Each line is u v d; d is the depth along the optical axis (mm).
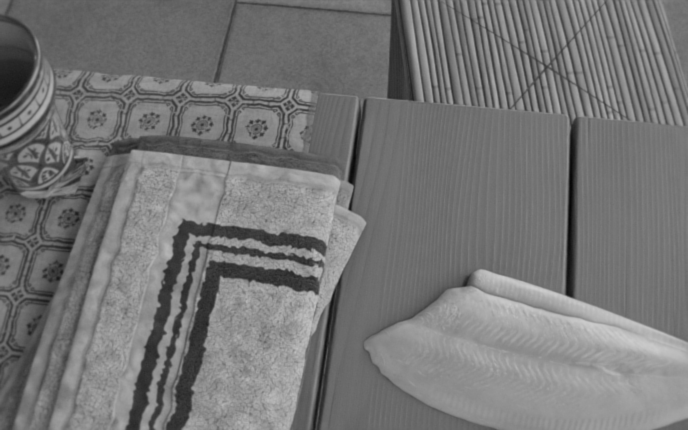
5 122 520
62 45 1479
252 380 525
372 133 635
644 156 619
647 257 586
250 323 540
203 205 577
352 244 588
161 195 582
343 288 584
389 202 610
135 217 575
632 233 594
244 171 587
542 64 992
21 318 581
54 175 608
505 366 546
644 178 612
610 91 974
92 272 564
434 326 563
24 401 532
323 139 634
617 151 622
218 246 564
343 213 592
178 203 579
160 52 1464
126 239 568
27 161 574
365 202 611
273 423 518
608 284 578
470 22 1022
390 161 624
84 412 519
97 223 584
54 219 613
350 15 1482
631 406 537
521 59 997
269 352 532
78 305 555
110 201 590
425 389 550
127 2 1514
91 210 593
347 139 633
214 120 642
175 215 575
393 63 1192
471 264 588
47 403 528
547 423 537
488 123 635
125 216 576
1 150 540
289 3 1498
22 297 587
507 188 612
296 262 558
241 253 561
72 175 620
